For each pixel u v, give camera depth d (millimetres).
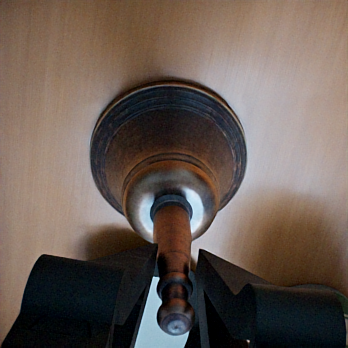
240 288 143
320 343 116
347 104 260
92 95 254
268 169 274
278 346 116
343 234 292
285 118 262
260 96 257
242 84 254
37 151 266
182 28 242
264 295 120
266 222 287
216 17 240
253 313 119
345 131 266
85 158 268
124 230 287
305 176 276
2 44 242
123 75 250
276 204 283
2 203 278
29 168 269
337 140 268
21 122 259
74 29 240
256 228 289
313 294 122
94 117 259
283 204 283
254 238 292
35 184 273
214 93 255
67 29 240
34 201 278
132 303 144
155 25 241
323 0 238
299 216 286
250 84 254
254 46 246
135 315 164
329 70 252
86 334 110
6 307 307
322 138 267
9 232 285
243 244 293
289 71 252
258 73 252
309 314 118
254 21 241
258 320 116
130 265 153
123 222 285
